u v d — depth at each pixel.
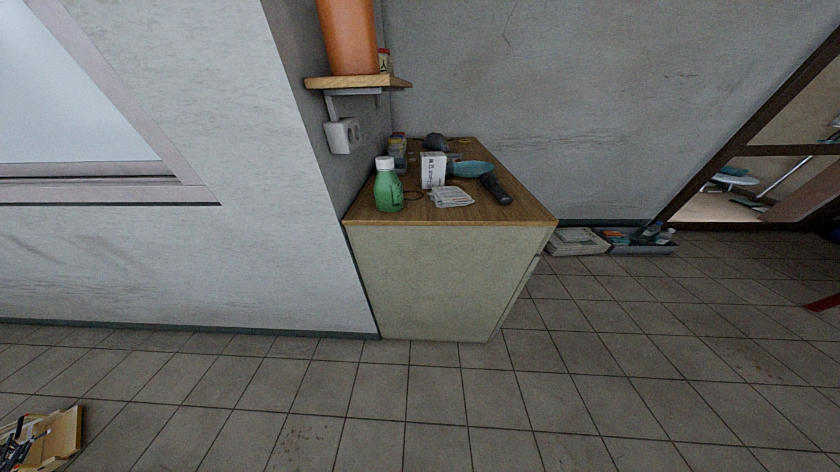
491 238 0.534
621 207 1.620
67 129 0.472
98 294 0.861
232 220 0.530
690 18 0.938
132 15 0.281
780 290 1.186
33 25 0.353
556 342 0.990
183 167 0.437
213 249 0.615
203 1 0.269
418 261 0.613
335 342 1.026
